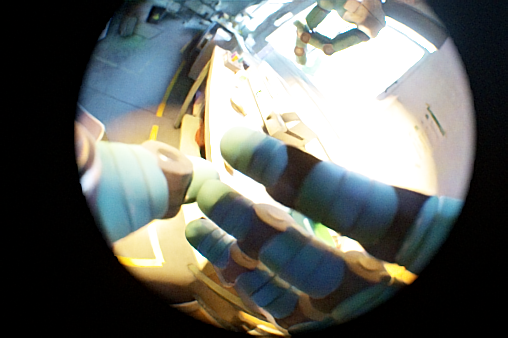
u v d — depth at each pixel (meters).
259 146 0.055
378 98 0.570
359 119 0.569
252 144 0.055
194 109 1.086
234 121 0.317
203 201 0.051
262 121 0.453
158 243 0.287
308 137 0.533
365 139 0.530
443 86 0.200
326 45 0.192
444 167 0.182
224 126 0.275
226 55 0.504
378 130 0.493
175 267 0.249
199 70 1.317
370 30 0.116
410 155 0.354
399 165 0.385
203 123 0.692
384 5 0.419
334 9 0.130
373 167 0.472
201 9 3.357
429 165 0.262
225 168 0.211
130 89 0.530
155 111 0.735
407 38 0.391
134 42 0.559
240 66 0.537
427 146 0.289
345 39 0.162
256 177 0.053
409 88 0.388
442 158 0.204
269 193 0.050
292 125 0.413
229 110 0.327
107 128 0.284
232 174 0.216
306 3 1.144
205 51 1.148
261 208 0.057
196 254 0.342
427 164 0.273
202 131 0.716
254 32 1.522
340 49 0.184
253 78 0.564
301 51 0.260
